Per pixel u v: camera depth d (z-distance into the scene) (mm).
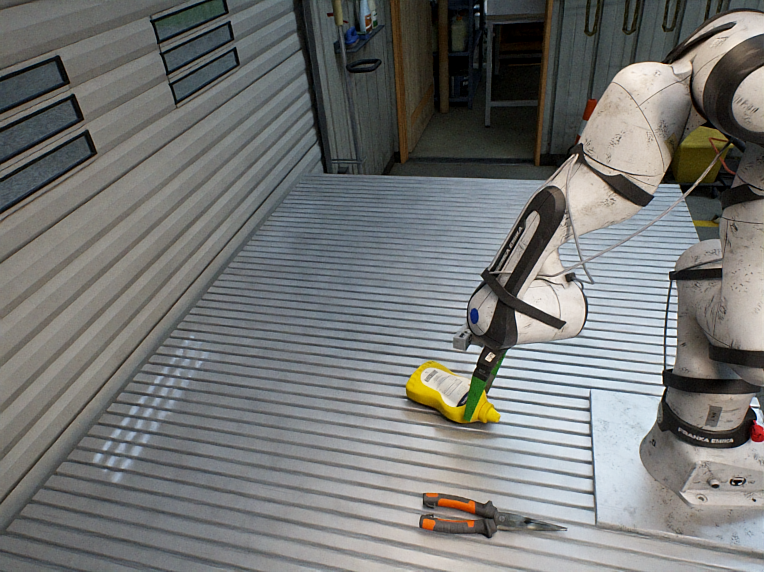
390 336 1343
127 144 1418
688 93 629
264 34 2065
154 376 1301
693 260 828
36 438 1196
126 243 1420
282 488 1038
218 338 1395
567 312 825
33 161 1148
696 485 911
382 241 1706
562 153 4020
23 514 1028
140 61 1442
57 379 1239
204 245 1775
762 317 688
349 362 1282
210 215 1789
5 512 1129
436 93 5280
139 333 1495
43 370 1207
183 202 1650
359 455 1079
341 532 952
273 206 2196
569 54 3642
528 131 4670
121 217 1400
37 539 990
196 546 946
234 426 1155
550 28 3572
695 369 836
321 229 1801
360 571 887
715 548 871
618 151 659
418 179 2043
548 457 1037
